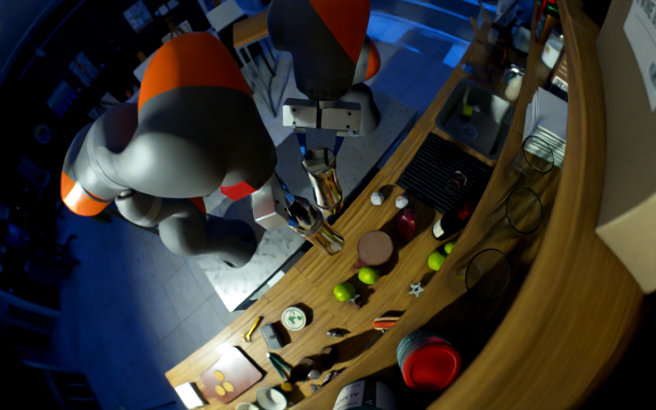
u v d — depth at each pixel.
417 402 0.164
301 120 0.410
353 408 0.131
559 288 0.051
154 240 1.933
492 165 0.802
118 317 1.395
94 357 0.957
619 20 0.058
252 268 0.887
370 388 0.178
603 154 0.072
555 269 0.059
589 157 0.077
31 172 1.871
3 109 1.094
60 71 2.028
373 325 0.573
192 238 0.625
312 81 0.341
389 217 0.806
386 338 0.249
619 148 0.055
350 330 0.600
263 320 0.666
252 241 0.948
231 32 2.158
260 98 2.752
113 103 2.126
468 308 0.239
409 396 0.176
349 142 1.150
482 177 0.780
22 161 1.656
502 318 0.207
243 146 0.232
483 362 0.056
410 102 2.229
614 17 0.067
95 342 1.118
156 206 0.488
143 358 1.116
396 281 0.668
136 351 1.157
